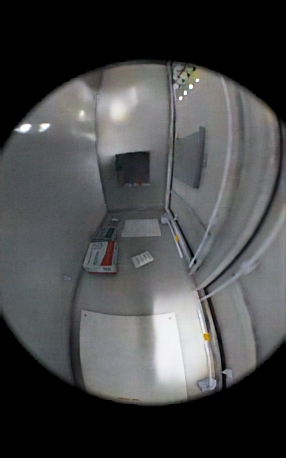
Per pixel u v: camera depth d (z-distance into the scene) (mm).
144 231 704
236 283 179
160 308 328
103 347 162
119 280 424
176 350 171
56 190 260
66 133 180
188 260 488
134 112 366
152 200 915
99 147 531
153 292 385
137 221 801
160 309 324
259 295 99
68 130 179
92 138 422
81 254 462
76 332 184
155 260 519
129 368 103
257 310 86
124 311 312
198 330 233
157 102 302
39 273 161
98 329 221
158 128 486
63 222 328
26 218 126
